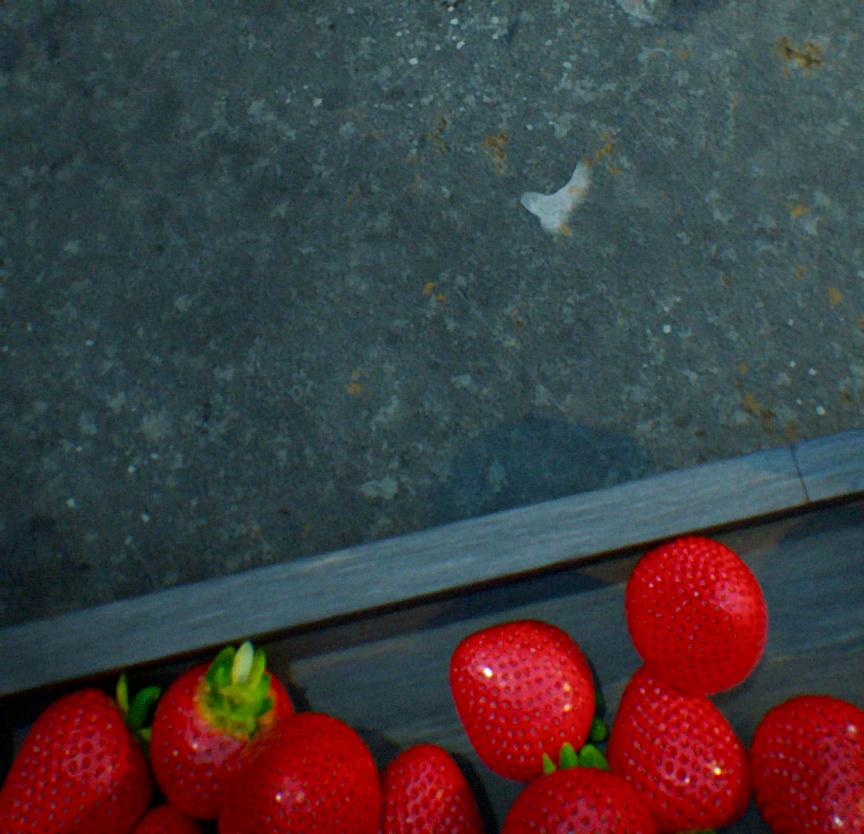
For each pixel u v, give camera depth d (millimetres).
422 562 294
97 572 353
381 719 313
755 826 296
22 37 466
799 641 319
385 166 426
